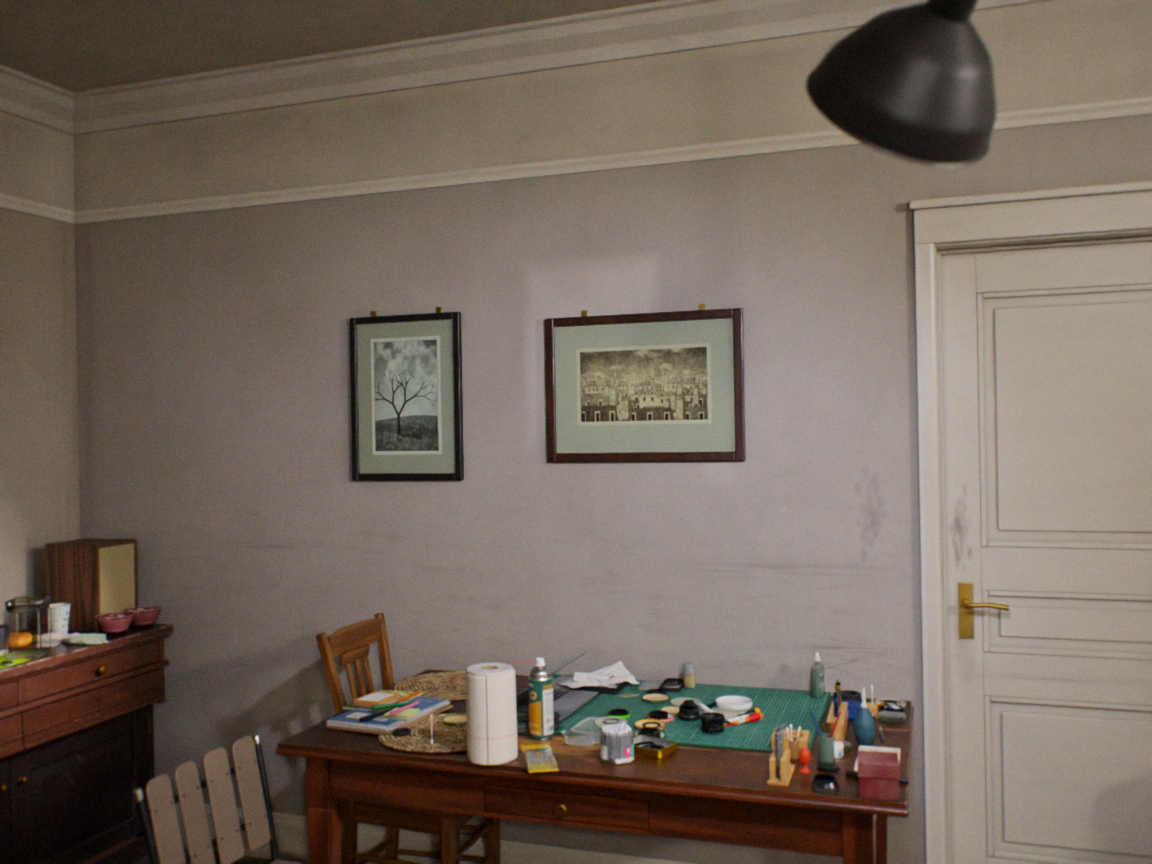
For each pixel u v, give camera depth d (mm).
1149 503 2986
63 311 4052
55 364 4010
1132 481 3000
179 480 3955
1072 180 2945
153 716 3999
